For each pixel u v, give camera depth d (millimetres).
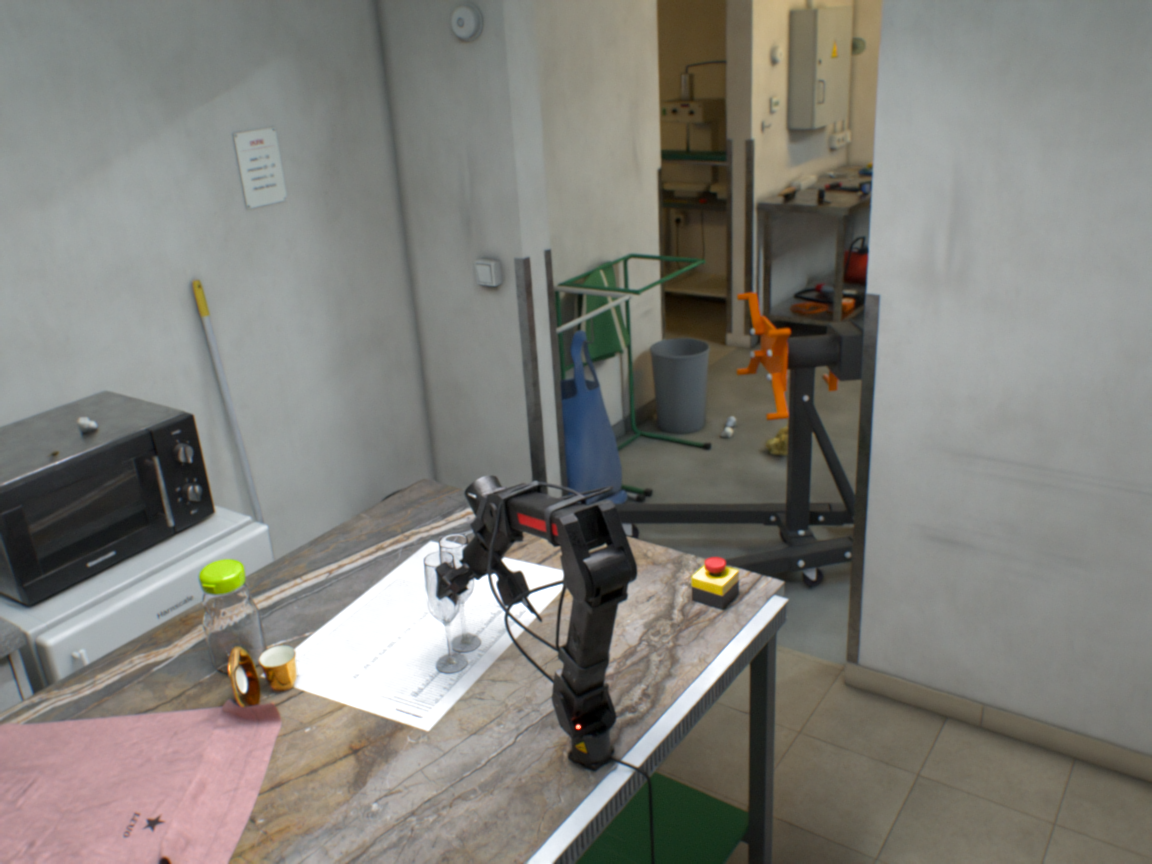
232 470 2975
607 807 1470
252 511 3064
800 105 5730
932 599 2743
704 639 1813
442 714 1663
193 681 1792
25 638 1979
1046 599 2557
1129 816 2461
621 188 4470
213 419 2888
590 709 1508
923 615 2776
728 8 5283
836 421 4835
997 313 2378
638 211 4623
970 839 2425
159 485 2186
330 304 3179
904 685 2880
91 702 1754
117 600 2064
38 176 2362
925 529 2681
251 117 2817
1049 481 2448
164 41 2563
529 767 1534
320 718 1674
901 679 2883
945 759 2680
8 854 1433
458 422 3574
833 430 4738
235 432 2887
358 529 2291
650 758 1563
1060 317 2301
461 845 1398
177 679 1801
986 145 2263
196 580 2196
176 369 2759
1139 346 2228
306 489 3231
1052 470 2434
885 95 2349
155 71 2557
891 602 2820
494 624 1899
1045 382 2371
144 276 2632
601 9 4110
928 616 2768
